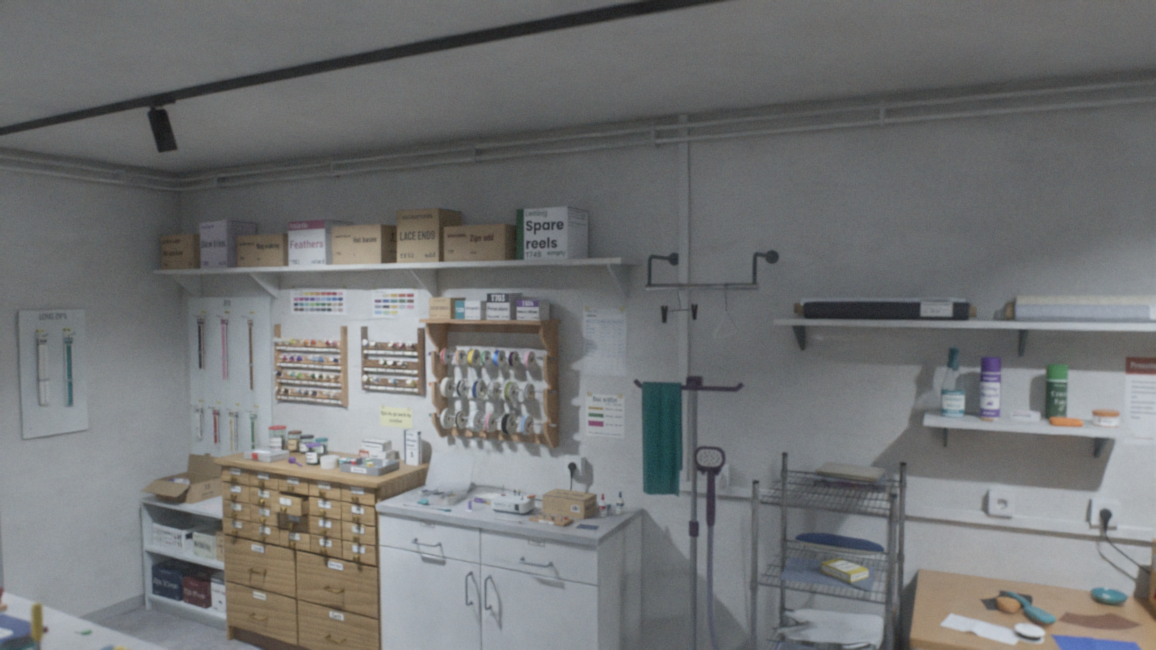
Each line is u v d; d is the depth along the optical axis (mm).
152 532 4391
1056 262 2610
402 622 3369
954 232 2751
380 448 3824
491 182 3624
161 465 4536
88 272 4125
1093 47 2250
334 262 3779
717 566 3196
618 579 3110
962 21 2052
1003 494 2670
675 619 3288
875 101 2854
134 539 4381
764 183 3052
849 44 2259
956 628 2313
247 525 3863
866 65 2469
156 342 4499
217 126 3335
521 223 3299
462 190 3699
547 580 3029
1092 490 2583
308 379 4152
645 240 3288
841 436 2954
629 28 2130
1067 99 2575
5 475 3753
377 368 3939
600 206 3376
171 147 2805
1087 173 2558
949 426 2570
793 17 2038
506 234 3341
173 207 4584
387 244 3687
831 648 2997
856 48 2296
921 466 2829
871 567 2684
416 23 2081
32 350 3848
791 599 3062
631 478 3357
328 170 4080
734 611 3169
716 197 3142
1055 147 2597
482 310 3503
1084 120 2555
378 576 3497
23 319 3807
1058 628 2298
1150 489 2507
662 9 1922
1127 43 2206
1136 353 2513
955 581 2699
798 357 3018
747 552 3136
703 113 3151
